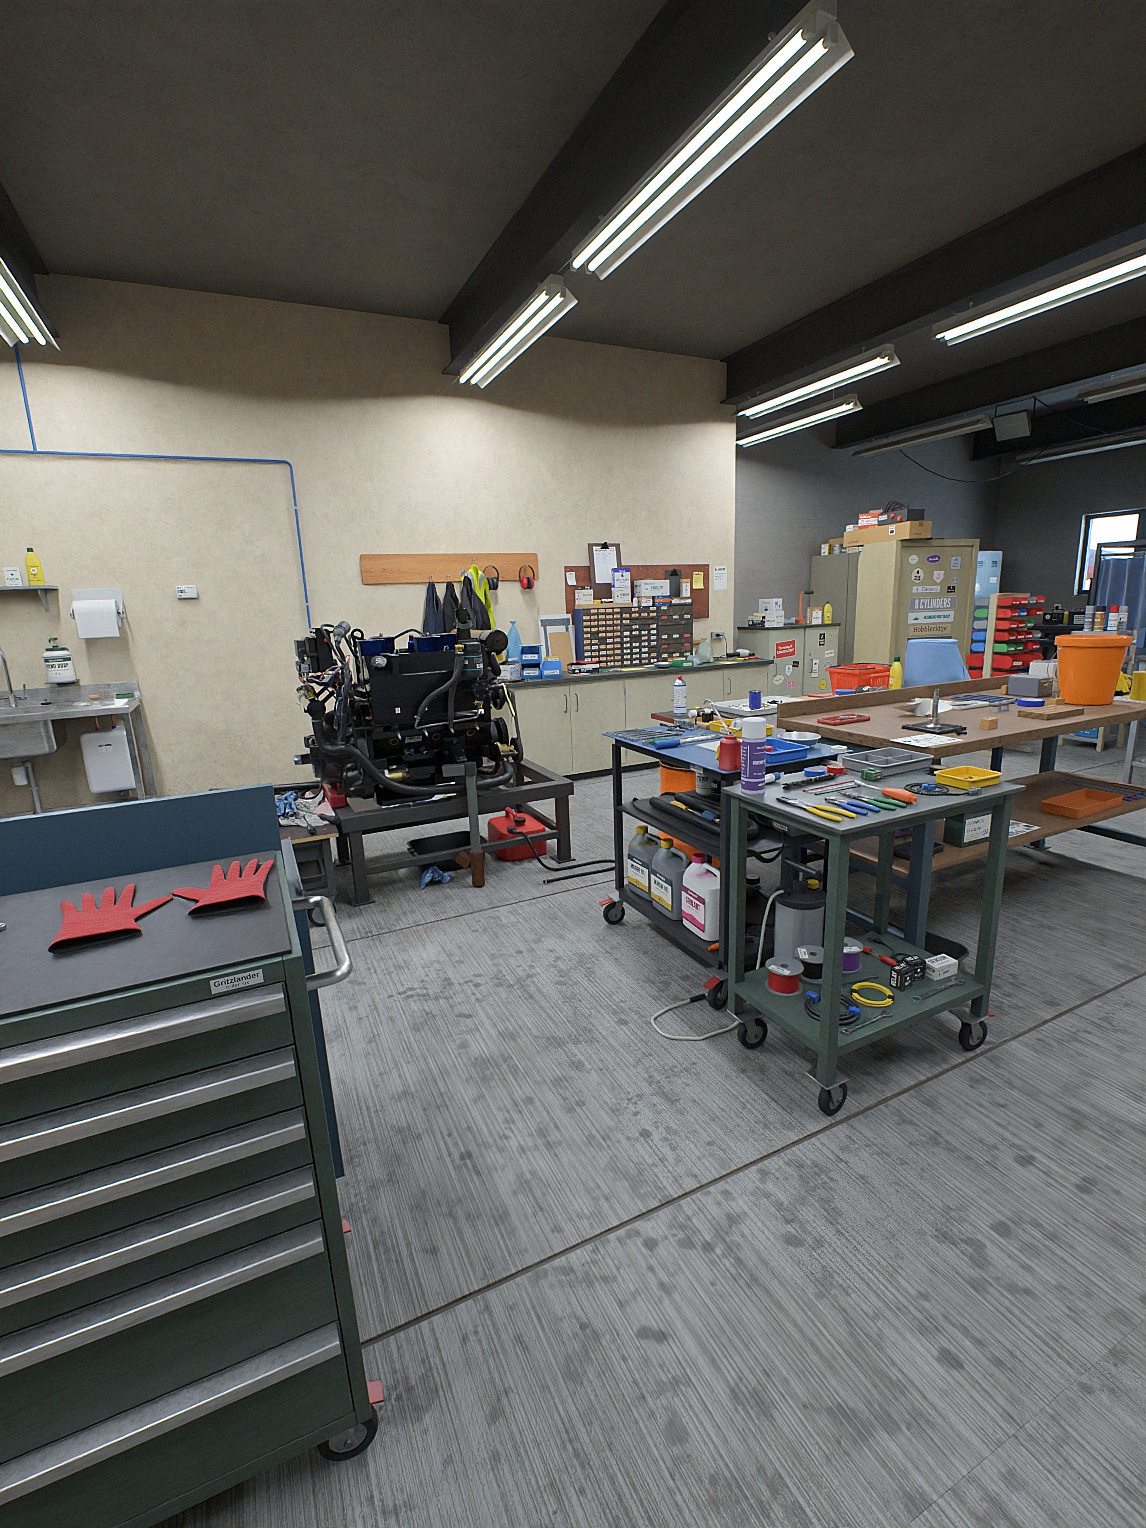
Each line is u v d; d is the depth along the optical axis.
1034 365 6.038
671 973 2.621
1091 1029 2.180
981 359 6.145
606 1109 1.929
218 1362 0.954
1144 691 2.834
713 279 4.426
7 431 4.010
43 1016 0.780
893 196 3.538
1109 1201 1.564
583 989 2.536
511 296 3.771
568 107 2.815
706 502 6.179
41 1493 0.880
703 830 2.562
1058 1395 1.187
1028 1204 1.568
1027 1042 2.133
